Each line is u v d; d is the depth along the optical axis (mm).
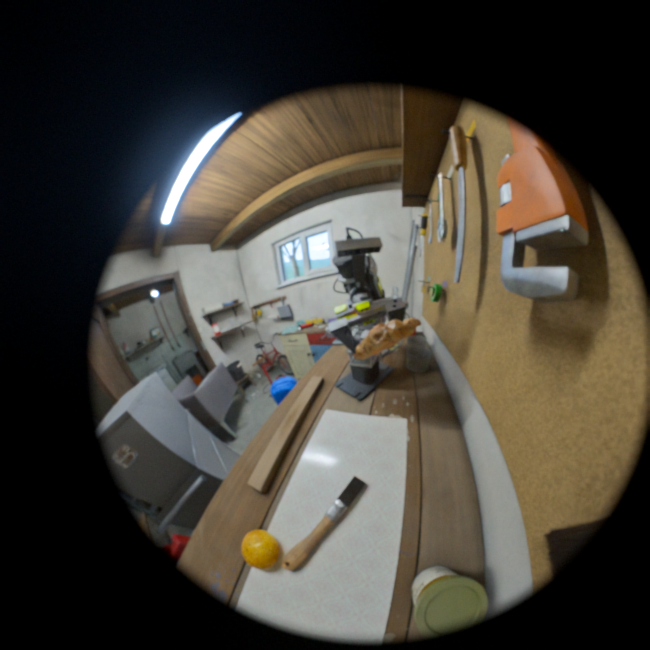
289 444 272
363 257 220
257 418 1248
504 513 75
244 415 1263
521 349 104
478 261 163
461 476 186
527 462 67
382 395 416
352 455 254
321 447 270
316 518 138
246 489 154
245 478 174
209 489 201
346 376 496
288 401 404
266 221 951
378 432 303
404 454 249
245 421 1187
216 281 1069
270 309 1754
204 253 733
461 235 134
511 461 89
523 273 55
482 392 182
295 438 288
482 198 86
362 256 217
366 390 426
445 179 145
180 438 205
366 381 443
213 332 1206
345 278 276
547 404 64
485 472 154
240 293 1533
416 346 549
